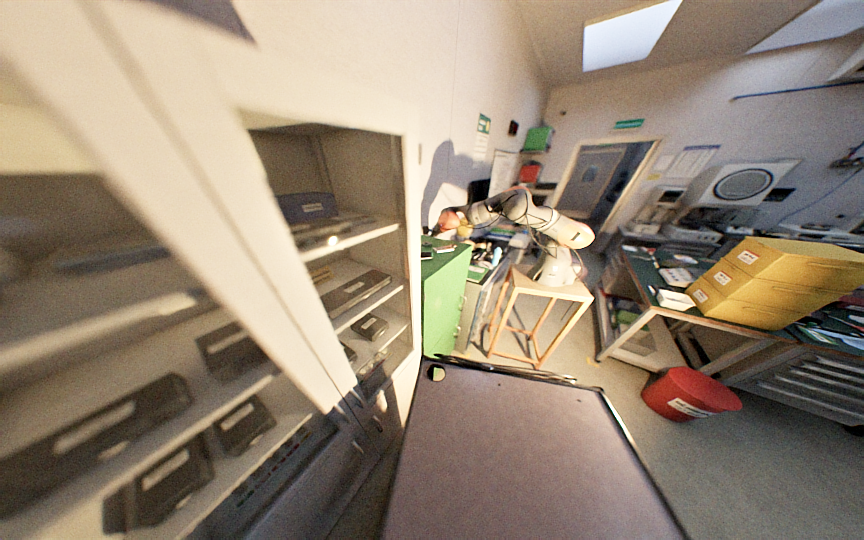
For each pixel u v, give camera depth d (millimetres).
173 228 208
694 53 2125
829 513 949
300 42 554
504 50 1476
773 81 2115
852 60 1829
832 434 1222
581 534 349
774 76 2100
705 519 941
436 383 599
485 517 368
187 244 220
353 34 651
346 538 913
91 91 151
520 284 1243
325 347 454
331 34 604
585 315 2236
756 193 2178
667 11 1486
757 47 1982
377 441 990
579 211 6243
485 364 624
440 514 373
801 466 1097
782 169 2060
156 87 172
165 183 193
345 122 314
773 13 1575
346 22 624
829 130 2085
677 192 2566
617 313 1897
